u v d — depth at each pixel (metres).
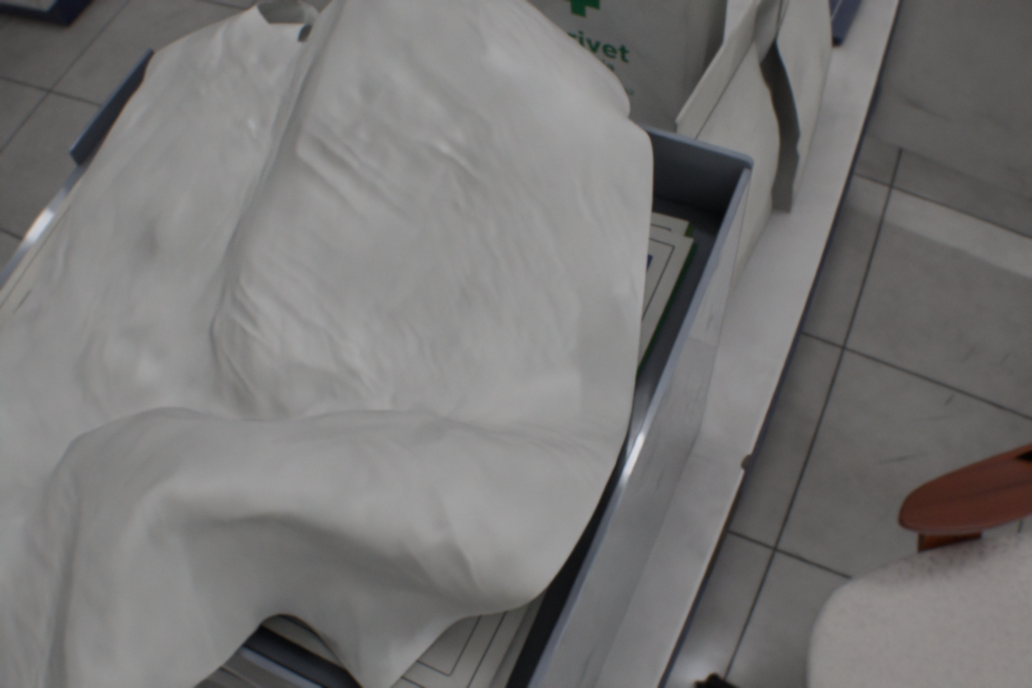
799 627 1.399
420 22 0.333
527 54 0.345
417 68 0.336
